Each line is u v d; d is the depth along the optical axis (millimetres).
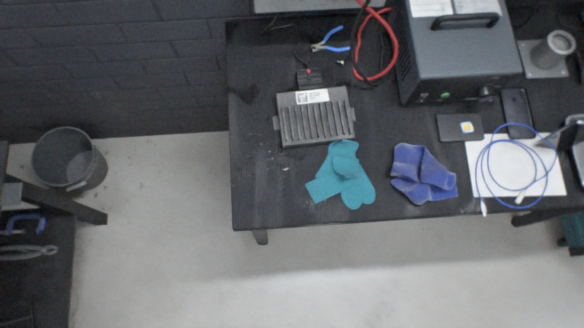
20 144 2001
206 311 1791
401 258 1867
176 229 1892
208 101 1695
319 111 1063
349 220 1012
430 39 973
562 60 1140
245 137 1071
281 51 1146
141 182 1954
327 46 1144
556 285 1842
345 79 1124
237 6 1130
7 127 1803
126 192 1939
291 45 1152
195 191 1945
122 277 1828
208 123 1923
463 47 968
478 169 1054
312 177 1043
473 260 1869
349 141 1041
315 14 1189
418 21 987
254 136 1072
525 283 1842
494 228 1912
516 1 1198
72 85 1487
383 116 1093
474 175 1049
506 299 1822
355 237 1892
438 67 952
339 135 1044
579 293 1833
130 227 1892
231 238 1883
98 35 1212
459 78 958
